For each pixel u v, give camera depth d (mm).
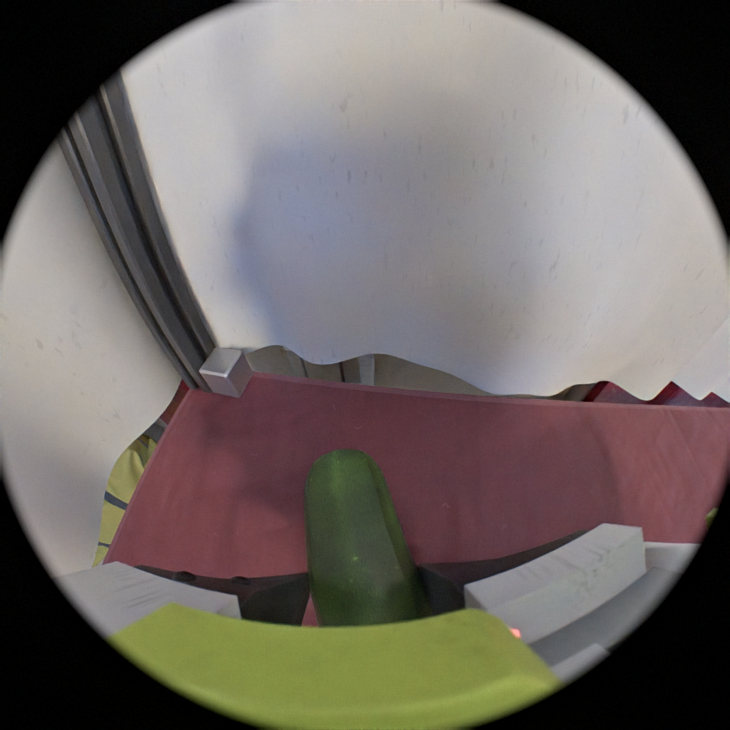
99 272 100
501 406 161
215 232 137
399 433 154
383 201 118
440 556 100
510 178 83
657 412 130
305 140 88
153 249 110
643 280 90
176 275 131
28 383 67
